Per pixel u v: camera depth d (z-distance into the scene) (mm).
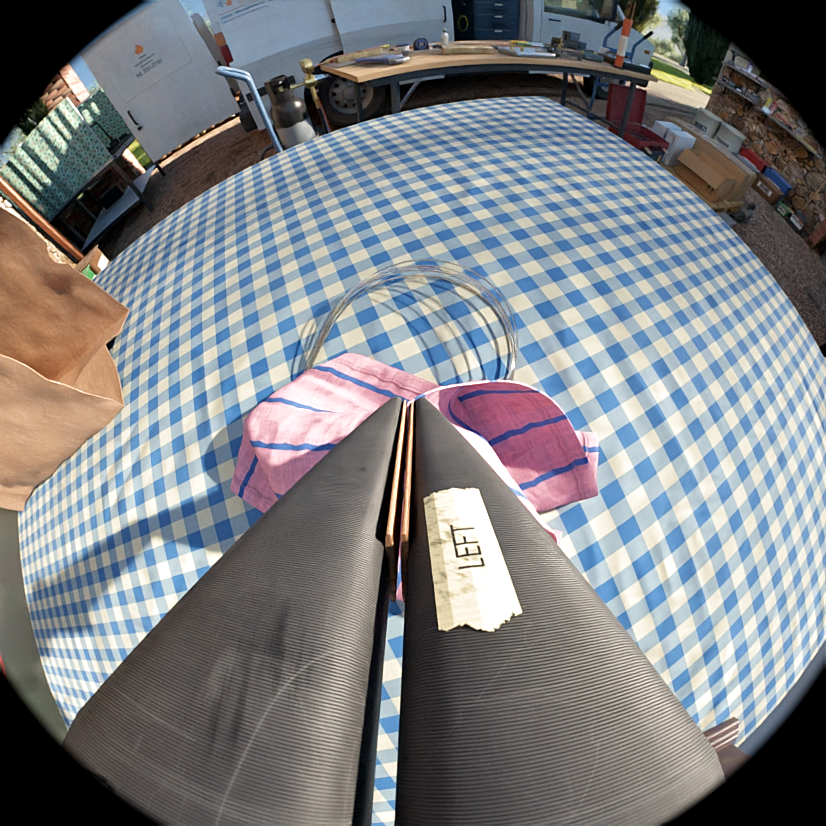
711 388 177
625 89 1090
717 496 151
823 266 1174
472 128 332
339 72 767
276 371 221
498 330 212
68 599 169
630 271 220
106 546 187
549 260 230
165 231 342
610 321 205
